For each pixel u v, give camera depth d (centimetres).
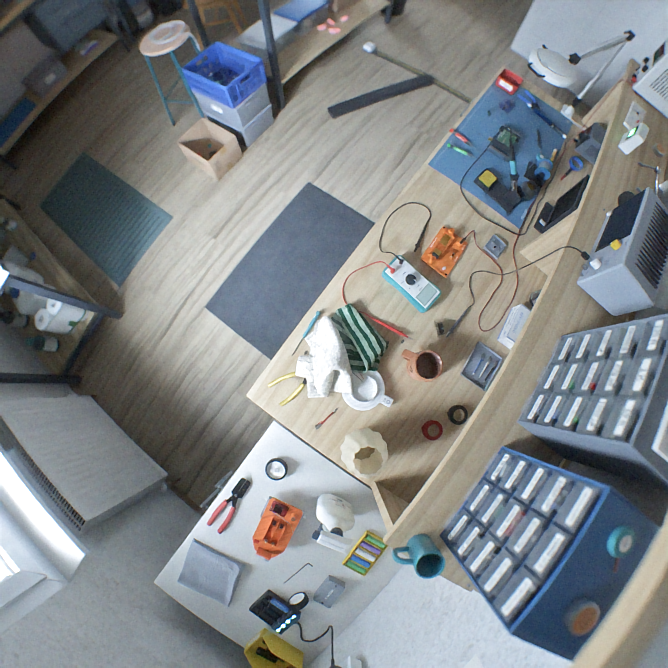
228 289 172.8
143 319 171.3
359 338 86.3
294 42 177.2
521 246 94.5
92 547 85.7
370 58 200.3
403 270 89.4
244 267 174.6
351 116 190.6
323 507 74.4
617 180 60.7
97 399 164.5
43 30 141.3
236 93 144.1
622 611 14.1
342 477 84.9
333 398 88.1
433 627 52.6
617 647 12.6
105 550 88.8
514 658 33.2
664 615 12.8
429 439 84.4
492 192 95.9
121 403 164.3
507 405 53.3
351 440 74.5
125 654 59.5
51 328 133.8
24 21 140.7
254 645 75.9
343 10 183.6
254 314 170.7
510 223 95.7
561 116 103.5
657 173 50.0
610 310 52.8
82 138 193.5
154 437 161.5
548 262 87.7
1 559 56.9
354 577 80.2
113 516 106.5
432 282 92.7
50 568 66.7
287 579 80.1
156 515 126.5
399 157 185.4
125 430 162.0
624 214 49.7
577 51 168.0
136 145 190.2
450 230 91.6
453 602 54.1
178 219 180.3
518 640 35.3
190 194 182.7
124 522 108.2
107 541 93.1
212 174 180.1
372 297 92.1
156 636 71.5
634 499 35.2
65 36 153.6
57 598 60.3
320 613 78.3
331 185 182.3
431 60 200.5
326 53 201.3
